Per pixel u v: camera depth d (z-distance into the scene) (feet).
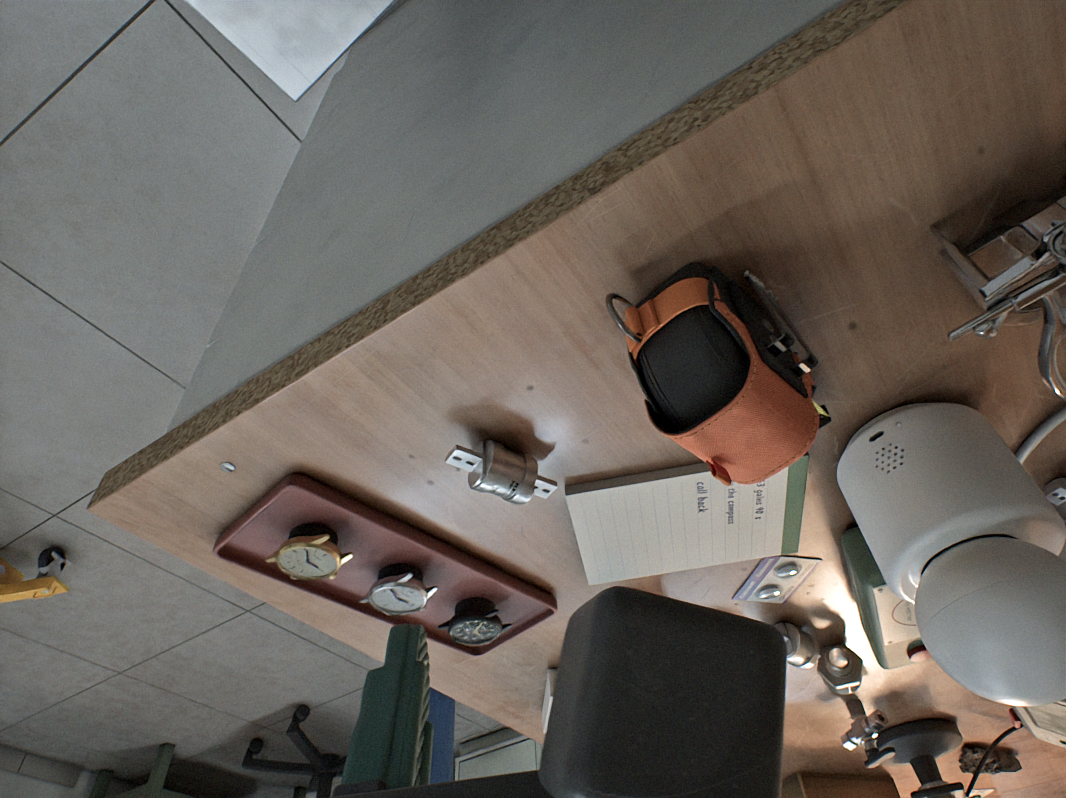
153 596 6.547
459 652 1.840
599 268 1.062
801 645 1.792
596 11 1.639
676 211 1.006
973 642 1.012
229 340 1.657
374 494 1.382
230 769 9.420
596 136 1.215
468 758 9.127
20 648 6.986
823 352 1.213
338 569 1.419
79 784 8.943
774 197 1.002
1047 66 0.903
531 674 1.955
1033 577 1.004
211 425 1.253
